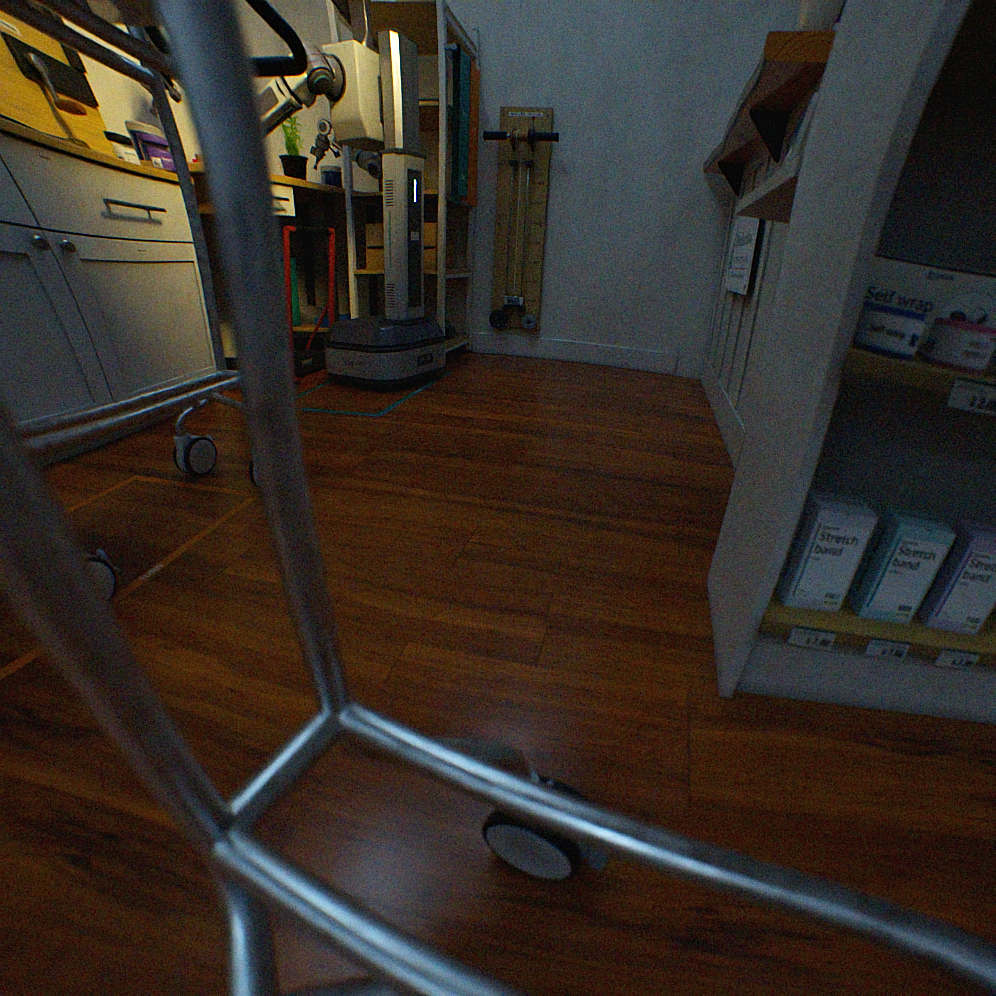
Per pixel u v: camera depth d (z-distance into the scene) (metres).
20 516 0.128
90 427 0.766
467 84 1.786
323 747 0.305
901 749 0.640
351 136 1.546
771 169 1.370
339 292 2.692
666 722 0.678
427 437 1.538
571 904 0.462
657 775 0.604
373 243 2.156
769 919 0.449
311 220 2.487
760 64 0.975
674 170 2.098
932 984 0.402
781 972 0.407
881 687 0.682
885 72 0.381
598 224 2.298
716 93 1.897
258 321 0.190
